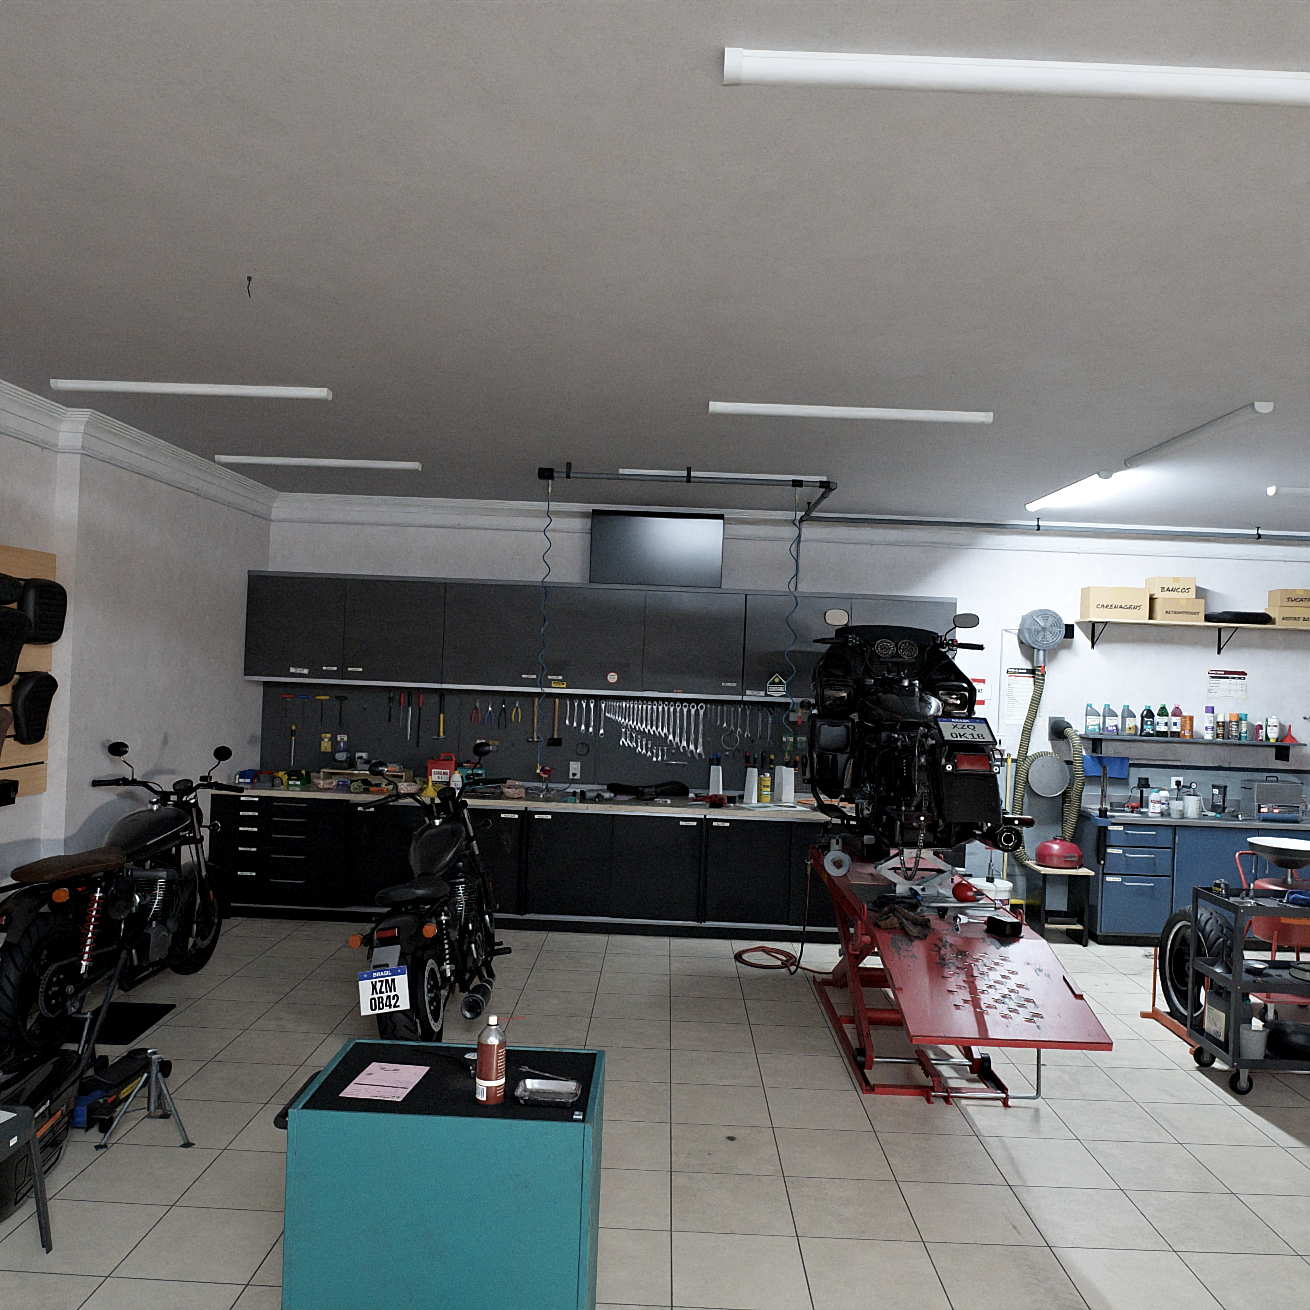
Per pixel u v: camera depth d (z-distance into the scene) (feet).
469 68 6.877
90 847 18.529
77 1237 10.616
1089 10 6.004
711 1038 17.166
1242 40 6.212
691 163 8.078
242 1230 10.897
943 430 16.600
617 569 25.558
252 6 6.281
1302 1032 16.570
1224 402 14.242
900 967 13.399
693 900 23.356
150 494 20.178
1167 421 15.416
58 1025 14.837
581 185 8.529
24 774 17.036
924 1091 15.112
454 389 15.264
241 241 9.971
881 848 19.605
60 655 17.715
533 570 26.213
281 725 26.179
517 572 26.217
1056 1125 14.287
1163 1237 11.462
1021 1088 15.544
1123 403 14.526
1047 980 13.210
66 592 17.722
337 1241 7.685
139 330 12.936
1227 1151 13.649
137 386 15.505
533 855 23.503
